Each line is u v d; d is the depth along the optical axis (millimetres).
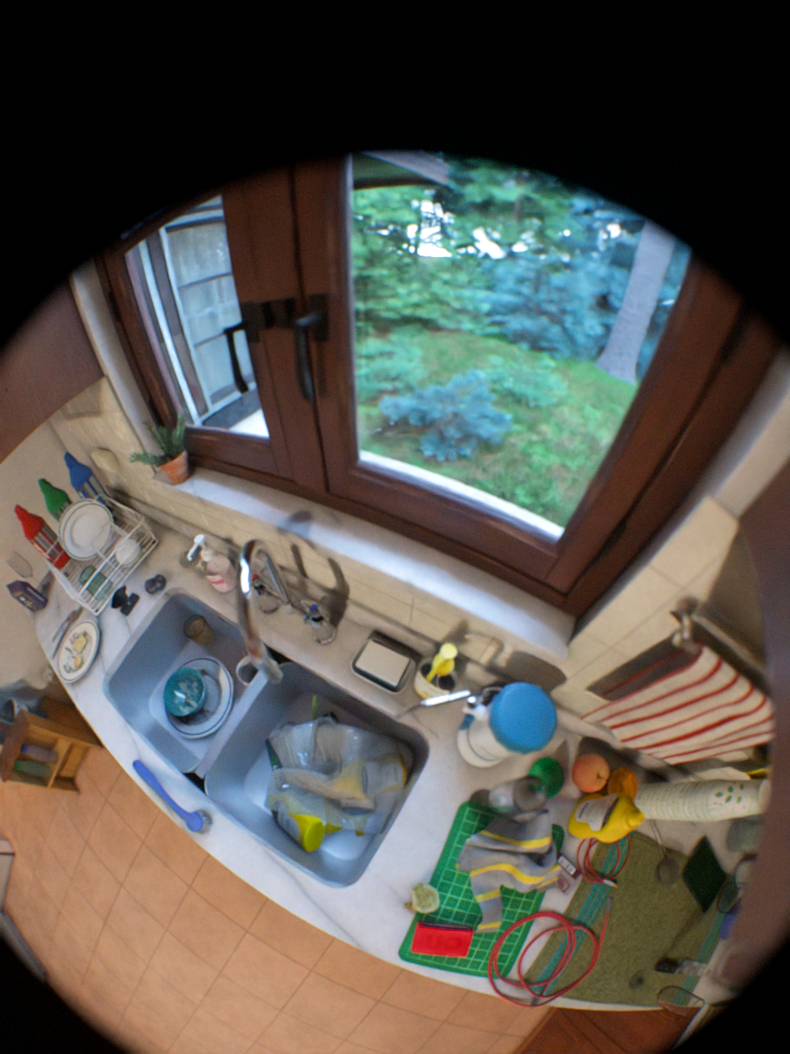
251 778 771
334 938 1078
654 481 240
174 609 828
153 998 734
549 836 459
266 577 786
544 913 467
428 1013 888
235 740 671
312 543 525
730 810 302
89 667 661
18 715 848
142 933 939
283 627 727
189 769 656
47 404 283
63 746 1106
